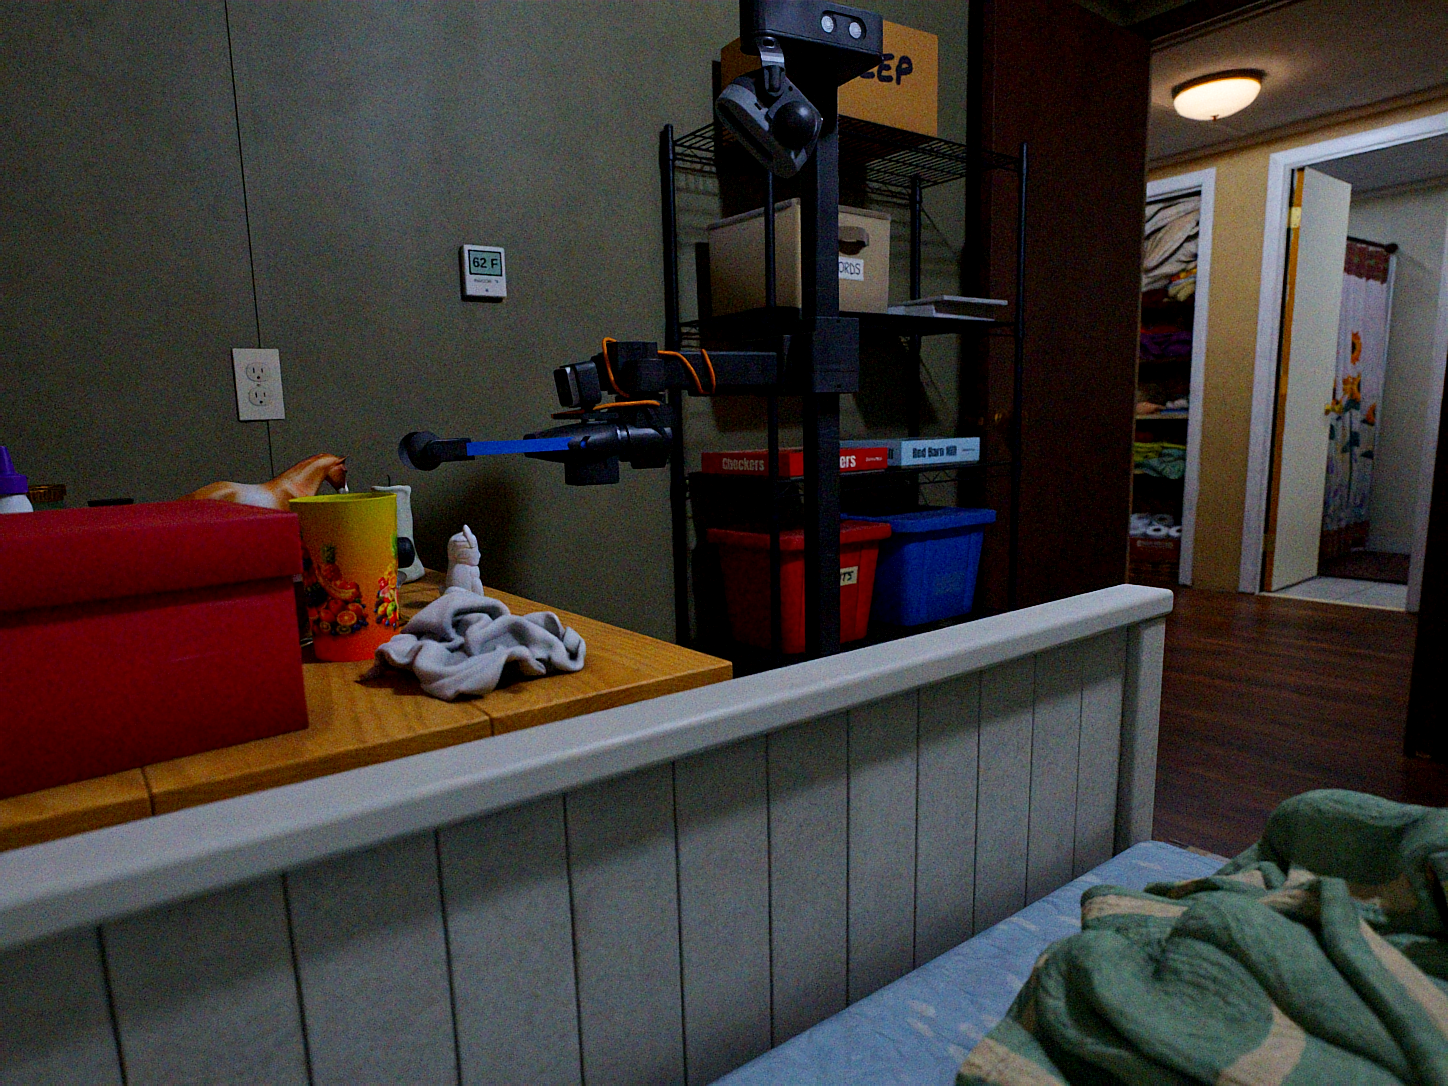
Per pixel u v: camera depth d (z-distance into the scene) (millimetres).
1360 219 5437
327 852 417
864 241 1732
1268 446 4312
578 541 1820
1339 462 4944
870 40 1049
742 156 1911
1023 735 773
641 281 1834
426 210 1564
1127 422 2817
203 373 1393
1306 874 541
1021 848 793
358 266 1509
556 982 522
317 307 1479
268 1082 431
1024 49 2265
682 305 1899
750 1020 620
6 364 1248
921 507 2281
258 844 398
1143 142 2690
